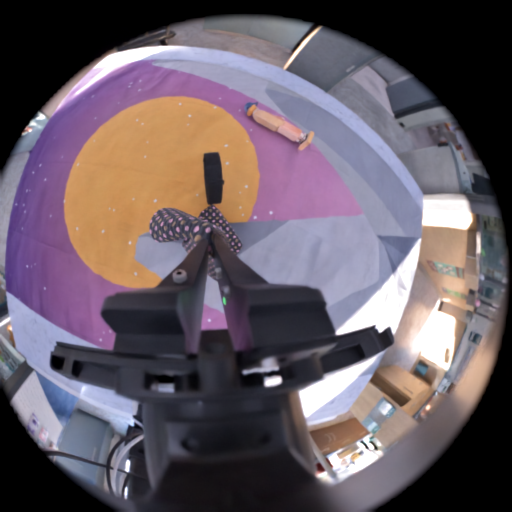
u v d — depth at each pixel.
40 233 0.178
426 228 0.849
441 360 1.734
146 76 0.153
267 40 0.539
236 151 0.248
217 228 0.126
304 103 0.246
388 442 0.703
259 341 0.050
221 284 0.102
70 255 0.212
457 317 1.781
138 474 0.116
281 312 0.057
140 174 0.220
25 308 0.184
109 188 0.210
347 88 0.921
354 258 0.345
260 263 0.296
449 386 1.325
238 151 0.248
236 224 0.275
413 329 1.953
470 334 1.293
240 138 0.243
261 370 0.345
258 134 0.247
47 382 0.379
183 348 0.057
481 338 0.927
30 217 0.158
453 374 1.395
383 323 0.430
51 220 0.183
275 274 0.307
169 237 0.135
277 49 0.666
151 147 0.213
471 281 0.540
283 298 0.054
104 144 0.184
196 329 0.087
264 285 0.066
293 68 0.293
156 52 0.122
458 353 1.472
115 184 0.212
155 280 0.262
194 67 0.173
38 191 0.153
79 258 0.218
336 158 0.289
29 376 0.249
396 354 1.923
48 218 0.179
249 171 0.260
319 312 0.059
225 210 0.266
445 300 2.105
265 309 0.054
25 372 0.231
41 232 0.178
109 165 0.200
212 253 0.115
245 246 0.285
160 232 0.136
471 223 0.376
